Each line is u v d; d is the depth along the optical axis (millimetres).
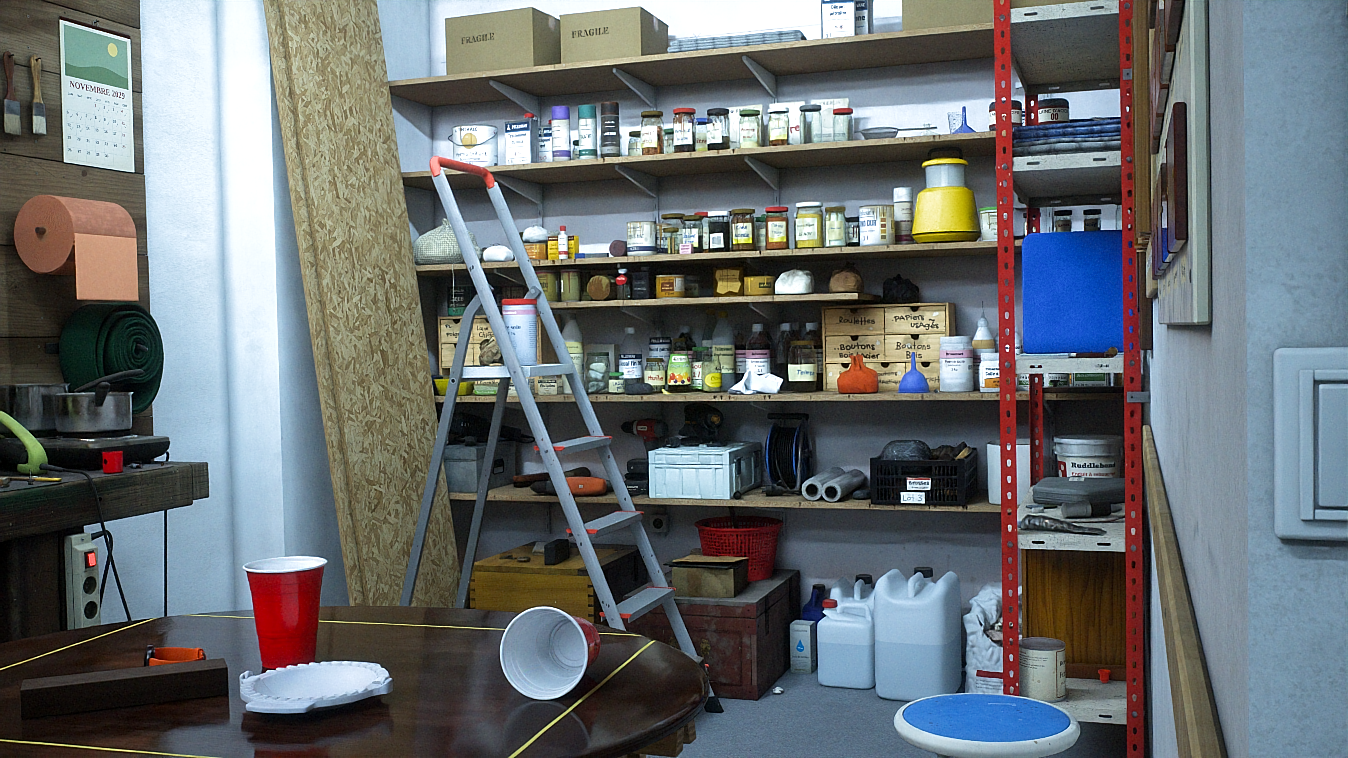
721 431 4769
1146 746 3483
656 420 4715
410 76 4961
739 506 4757
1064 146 2978
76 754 1186
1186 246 852
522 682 1358
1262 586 552
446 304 5123
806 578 4684
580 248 4926
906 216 4241
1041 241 3403
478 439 4848
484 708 1310
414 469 4437
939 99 4466
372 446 4216
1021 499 4015
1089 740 3658
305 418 4306
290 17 4126
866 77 4546
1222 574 707
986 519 4466
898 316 4343
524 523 5047
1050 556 3269
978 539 4478
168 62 3988
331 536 4439
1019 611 4264
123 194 3773
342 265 4204
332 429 4054
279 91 4051
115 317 3541
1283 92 542
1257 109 545
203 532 4120
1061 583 3262
